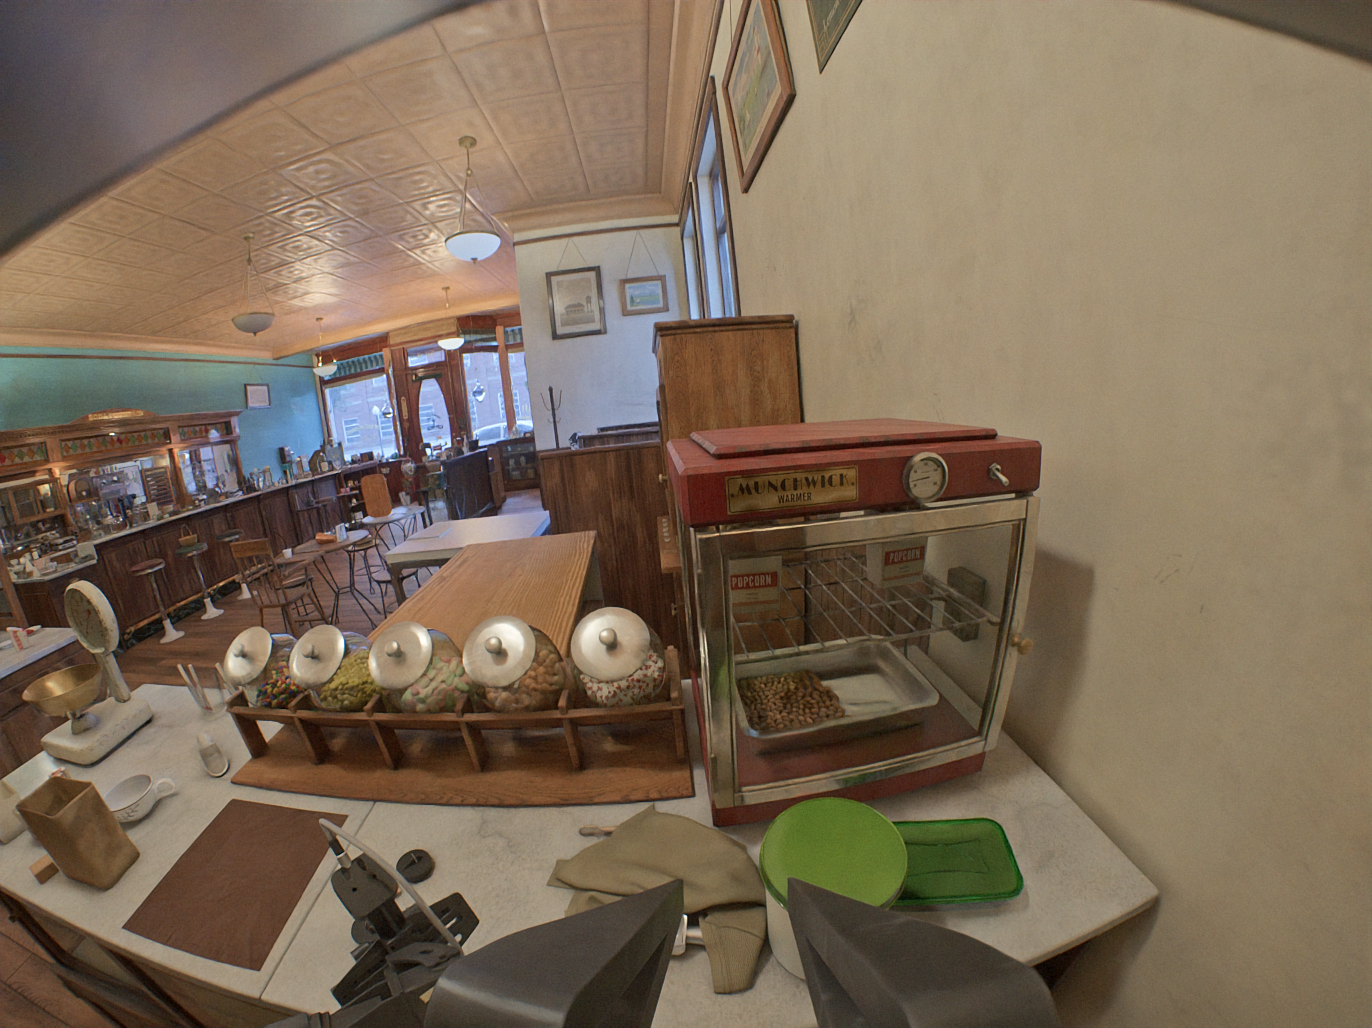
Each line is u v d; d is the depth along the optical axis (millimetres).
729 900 418
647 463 2465
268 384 7797
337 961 350
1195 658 329
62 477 3497
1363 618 169
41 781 486
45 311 2853
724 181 2231
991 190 540
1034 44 367
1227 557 296
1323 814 174
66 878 332
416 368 8812
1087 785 465
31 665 958
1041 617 579
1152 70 248
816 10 851
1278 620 243
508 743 743
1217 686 300
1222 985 209
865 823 370
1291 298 203
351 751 707
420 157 3031
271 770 636
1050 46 347
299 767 652
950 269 690
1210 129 222
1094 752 461
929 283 762
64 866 328
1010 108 449
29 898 278
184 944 314
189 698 850
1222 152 220
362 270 5189
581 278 4835
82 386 3897
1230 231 239
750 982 344
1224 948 223
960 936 52
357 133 2481
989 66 452
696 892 427
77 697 571
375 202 3563
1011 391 604
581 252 4803
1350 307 158
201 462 6007
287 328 6752
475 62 2104
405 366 8838
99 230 2218
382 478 3876
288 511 5519
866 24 690
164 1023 399
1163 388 353
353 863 302
